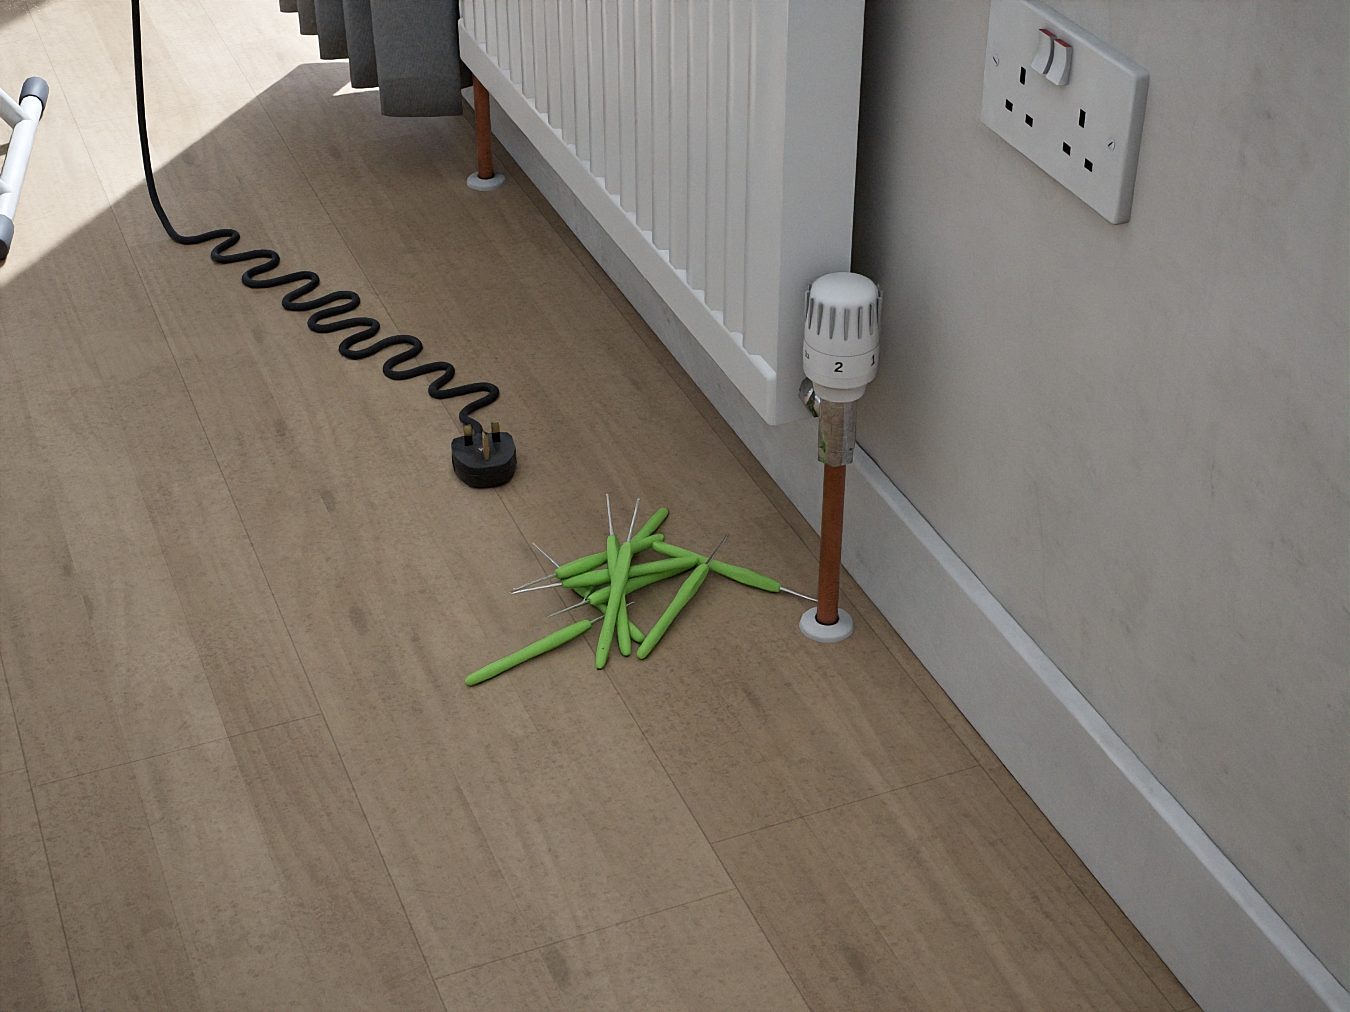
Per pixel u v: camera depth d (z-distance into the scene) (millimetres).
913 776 1339
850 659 1438
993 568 1329
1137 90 1046
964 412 1319
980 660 1342
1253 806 1104
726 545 1550
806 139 1288
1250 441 1033
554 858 1278
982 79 1203
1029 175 1177
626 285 1851
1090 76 1079
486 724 1382
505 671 1428
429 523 1574
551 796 1324
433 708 1395
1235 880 1122
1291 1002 1084
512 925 1231
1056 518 1237
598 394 1728
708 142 1392
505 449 1619
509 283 1887
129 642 1455
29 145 2091
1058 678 1264
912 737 1371
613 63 1544
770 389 1388
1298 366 983
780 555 1539
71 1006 1180
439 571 1523
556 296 1867
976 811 1312
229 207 2015
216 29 2392
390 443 1666
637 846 1286
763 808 1314
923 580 1398
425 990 1190
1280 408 1003
